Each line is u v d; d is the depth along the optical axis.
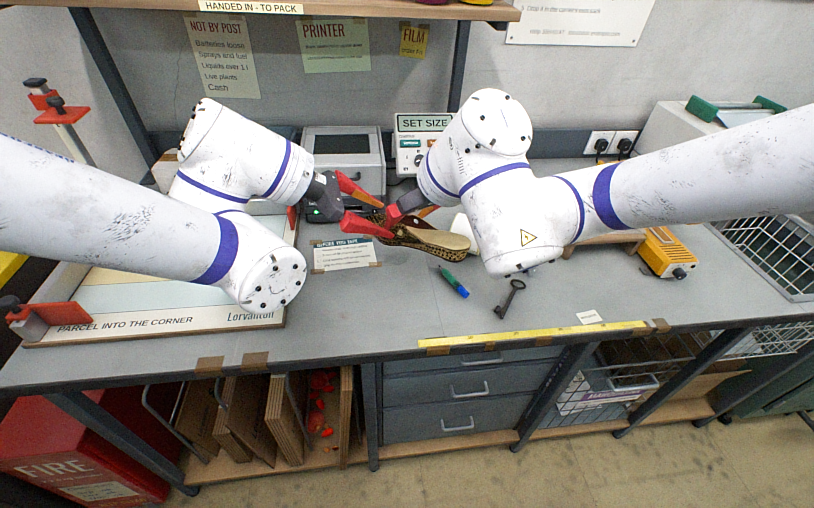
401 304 0.792
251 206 0.946
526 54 1.087
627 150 1.292
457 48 0.986
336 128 1.004
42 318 0.670
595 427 1.335
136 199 0.328
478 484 1.304
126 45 0.937
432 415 1.114
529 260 0.423
